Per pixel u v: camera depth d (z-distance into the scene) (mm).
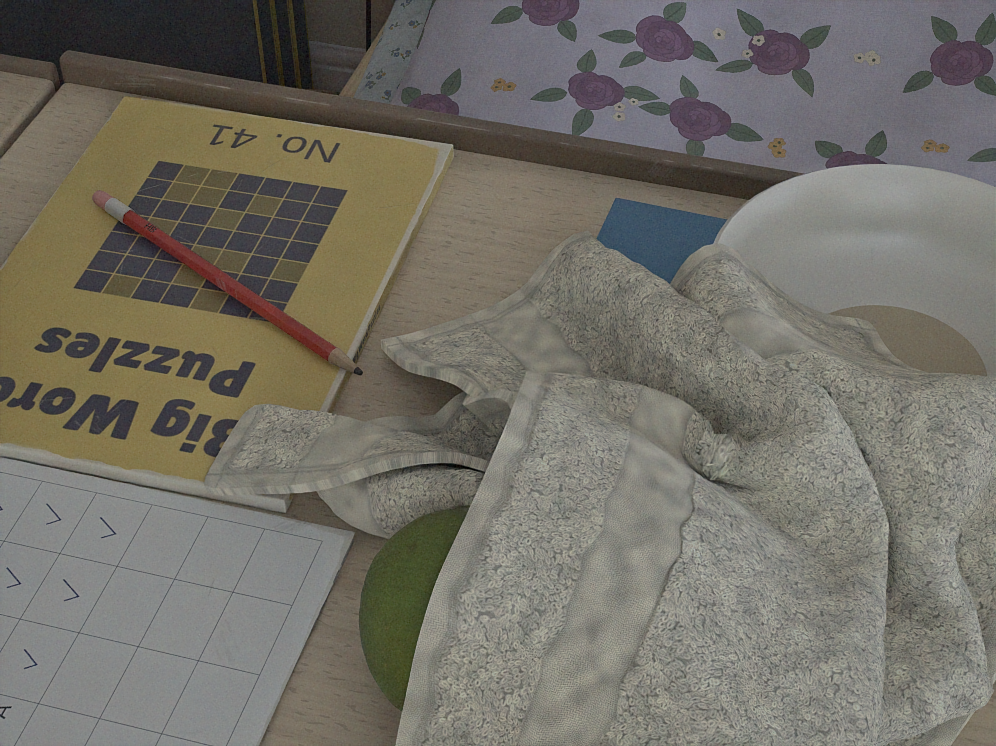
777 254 723
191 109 850
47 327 736
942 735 585
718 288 658
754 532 591
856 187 724
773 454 599
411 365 699
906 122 1259
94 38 2321
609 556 556
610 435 600
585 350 706
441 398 713
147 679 610
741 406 629
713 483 614
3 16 2343
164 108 851
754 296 658
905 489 605
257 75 2280
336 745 592
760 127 1272
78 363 720
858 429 614
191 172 813
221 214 790
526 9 1344
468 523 560
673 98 1288
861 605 577
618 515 567
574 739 527
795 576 584
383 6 2375
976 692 575
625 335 682
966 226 720
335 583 643
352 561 651
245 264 764
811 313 701
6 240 792
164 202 797
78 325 737
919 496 603
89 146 829
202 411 698
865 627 569
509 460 577
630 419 626
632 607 546
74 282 757
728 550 569
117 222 787
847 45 1324
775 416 614
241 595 637
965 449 602
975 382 617
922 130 1249
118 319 739
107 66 869
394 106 838
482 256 778
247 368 716
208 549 653
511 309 740
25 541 658
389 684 567
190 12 2242
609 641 541
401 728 552
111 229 783
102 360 721
